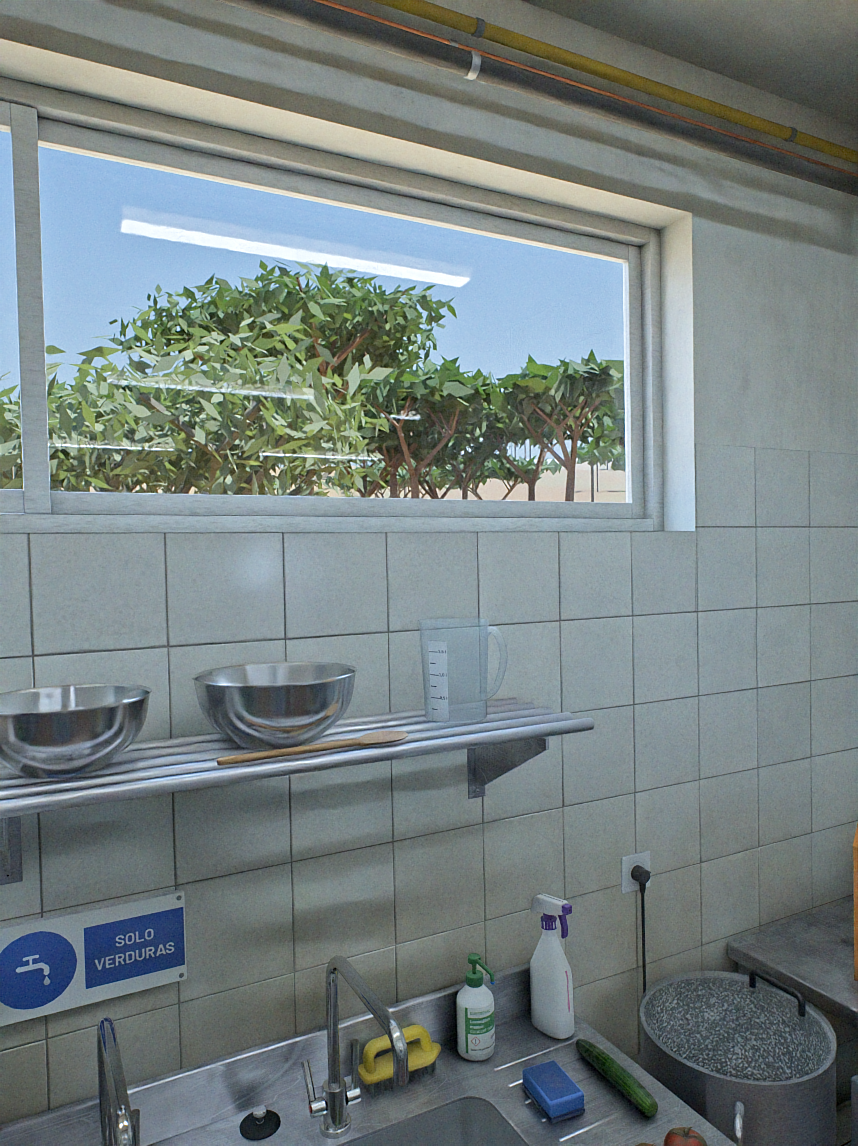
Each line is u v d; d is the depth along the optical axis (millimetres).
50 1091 1238
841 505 2107
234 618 1361
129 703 1067
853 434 2130
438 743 1232
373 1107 1350
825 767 2093
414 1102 1361
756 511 1956
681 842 1856
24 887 1217
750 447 1943
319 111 1421
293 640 1411
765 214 1959
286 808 1409
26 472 1304
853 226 2117
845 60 1835
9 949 1197
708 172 1867
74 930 1239
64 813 1242
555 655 1678
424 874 1540
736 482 1922
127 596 1280
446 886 1563
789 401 2010
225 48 1342
